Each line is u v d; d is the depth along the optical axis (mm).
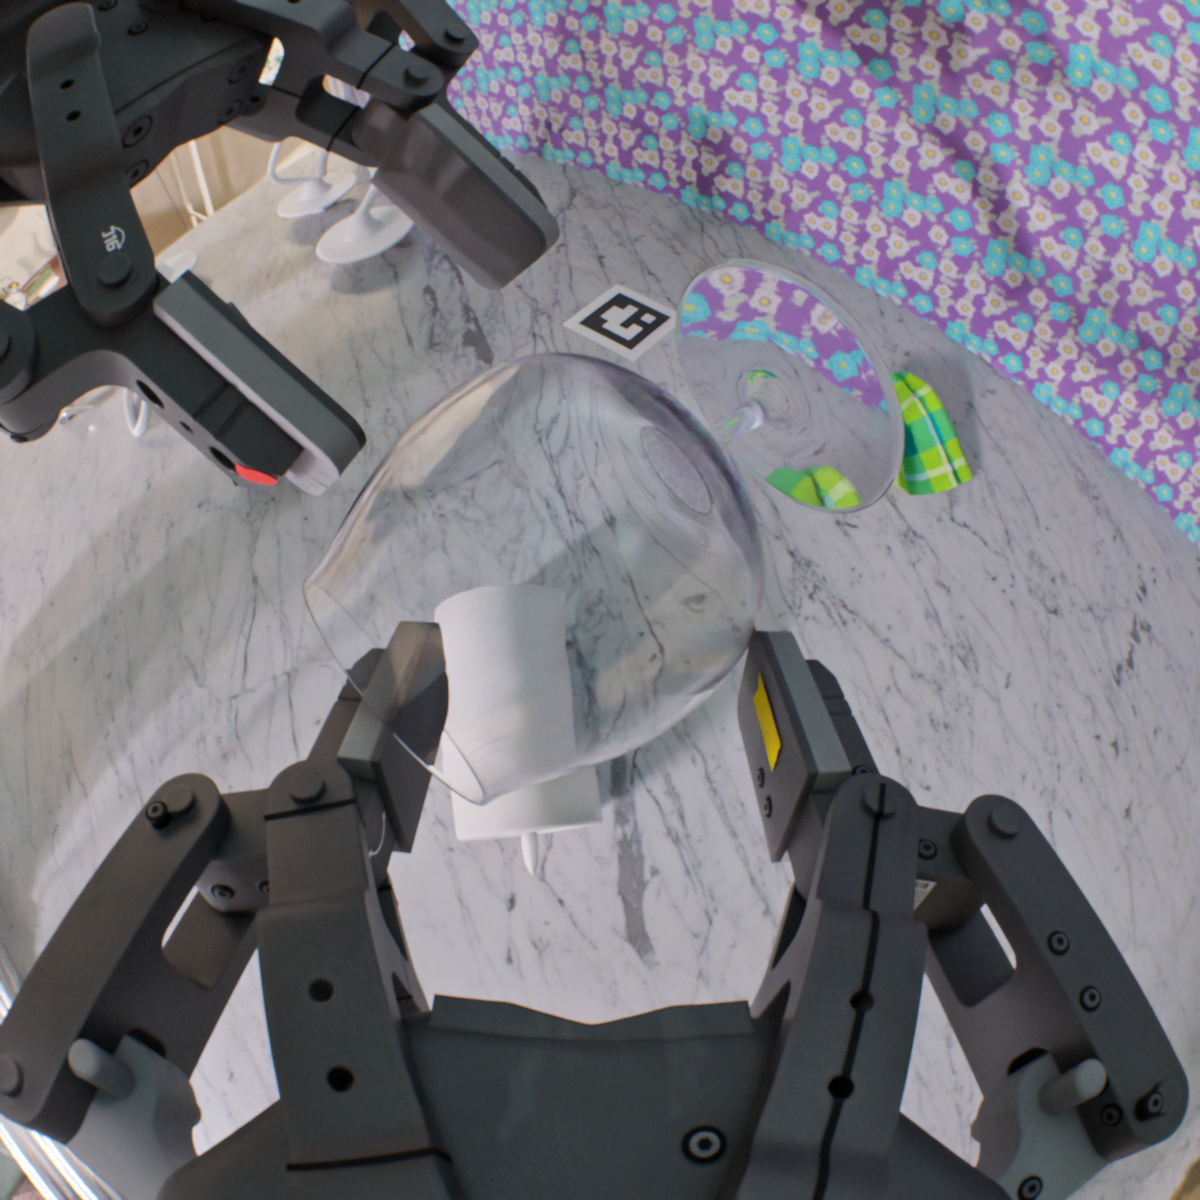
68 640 362
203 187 1228
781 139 424
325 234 520
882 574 377
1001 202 332
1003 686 342
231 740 334
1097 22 135
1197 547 387
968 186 342
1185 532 392
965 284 422
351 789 67
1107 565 379
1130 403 368
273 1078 242
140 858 51
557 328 471
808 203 468
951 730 332
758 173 473
